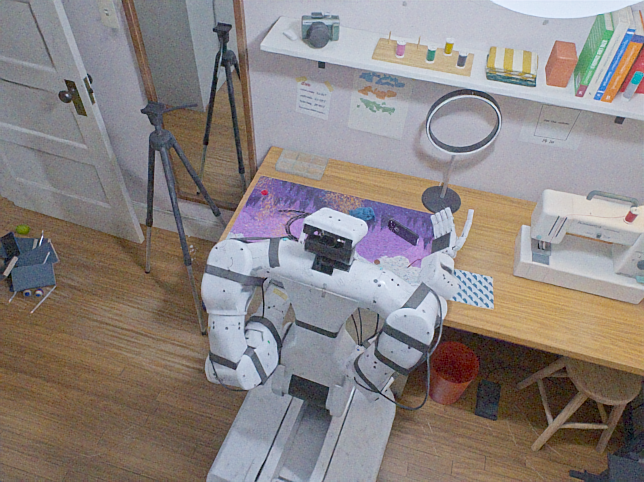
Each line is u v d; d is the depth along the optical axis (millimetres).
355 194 1985
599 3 600
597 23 1435
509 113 1776
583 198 1603
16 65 2065
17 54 2033
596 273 1665
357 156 2100
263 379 1297
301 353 1386
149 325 2437
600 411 2072
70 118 2207
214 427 2136
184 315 2479
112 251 2717
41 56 1997
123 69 2108
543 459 2097
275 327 1371
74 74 1993
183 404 2194
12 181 2715
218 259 1215
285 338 1430
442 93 1791
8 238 2623
